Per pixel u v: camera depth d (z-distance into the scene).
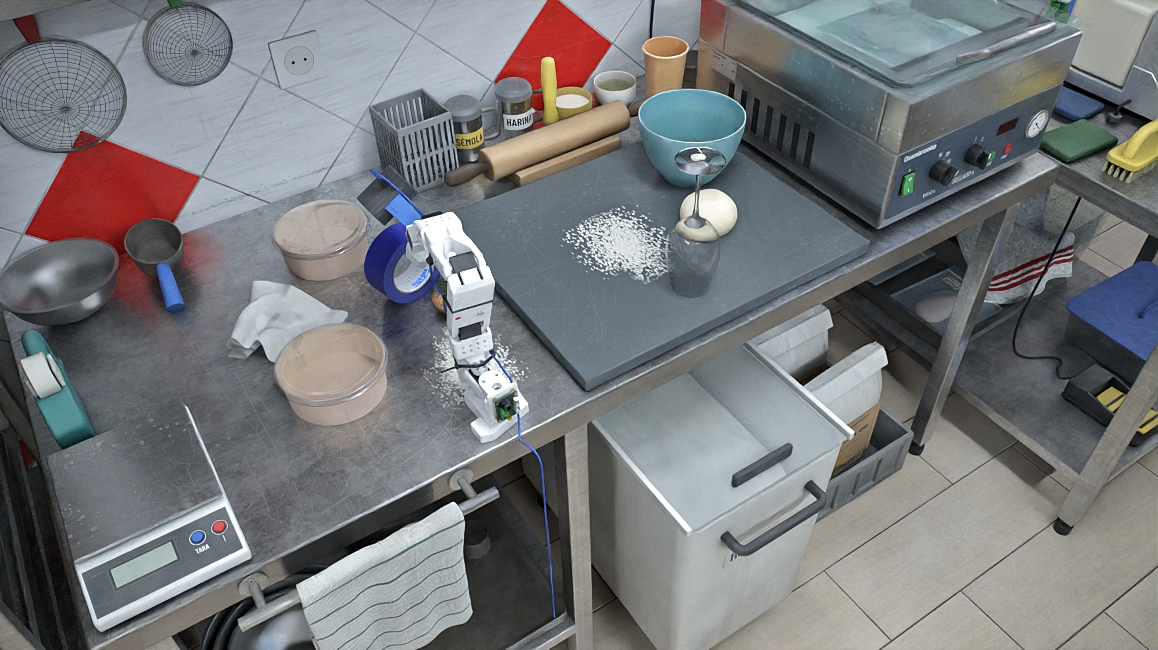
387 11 1.555
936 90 1.347
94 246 1.429
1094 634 1.872
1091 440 1.992
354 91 1.608
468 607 1.271
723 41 1.630
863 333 2.541
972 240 2.359
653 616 1.664
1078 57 1.791
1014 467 2.189
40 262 1.421
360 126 1.655
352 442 1.201
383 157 1.639
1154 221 1.534
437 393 1.262
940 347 1.987
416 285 1.403
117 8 1.322
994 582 1.965
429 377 1.285
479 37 1.685
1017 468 2.187
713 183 1.576
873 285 2.290
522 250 1.452
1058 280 2.384
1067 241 2.209
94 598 1.007
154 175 1.496
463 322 1.142
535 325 1.326
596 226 1.494
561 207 1.535
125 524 1.055
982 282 1.821
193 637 1.917
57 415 1.161
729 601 1.631
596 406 1.261
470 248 1.103
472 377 1.198
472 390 1.234
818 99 1.480
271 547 1.085
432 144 1.578
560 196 1.559
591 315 1.335
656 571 1.544
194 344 1.347
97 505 1.075
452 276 1.057
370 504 1.127
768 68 1.555
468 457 1.178
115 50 1.353
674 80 1.734
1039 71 1.471
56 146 1.385
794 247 1.441
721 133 1.589
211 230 1.553
